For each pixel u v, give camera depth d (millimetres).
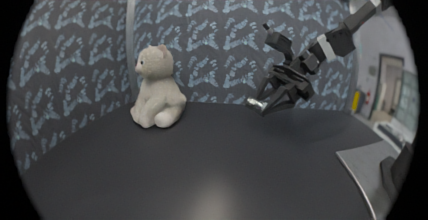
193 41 431
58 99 171
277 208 108
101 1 230
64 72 184
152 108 296
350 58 294
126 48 460
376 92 1324
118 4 322
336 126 272
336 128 261
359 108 2064
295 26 331
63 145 161
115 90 439
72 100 230
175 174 173
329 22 274
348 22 98
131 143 238
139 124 326
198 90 501
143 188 138
